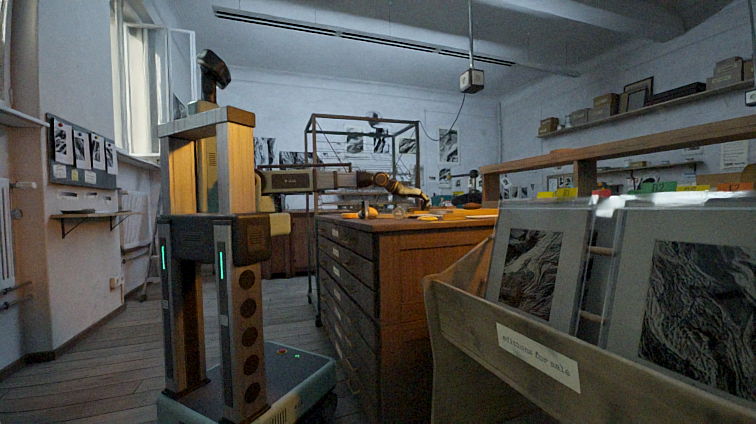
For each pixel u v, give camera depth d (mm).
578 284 709
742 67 4064
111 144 2754
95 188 2500
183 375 1135
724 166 4441
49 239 1952
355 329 1365
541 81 7269
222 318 958
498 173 1930
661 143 1054
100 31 2651
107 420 1367
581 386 518
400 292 1115
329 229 1862
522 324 625
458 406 1011
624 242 635
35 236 1904
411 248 1127
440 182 8147
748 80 3956
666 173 5106
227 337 950
